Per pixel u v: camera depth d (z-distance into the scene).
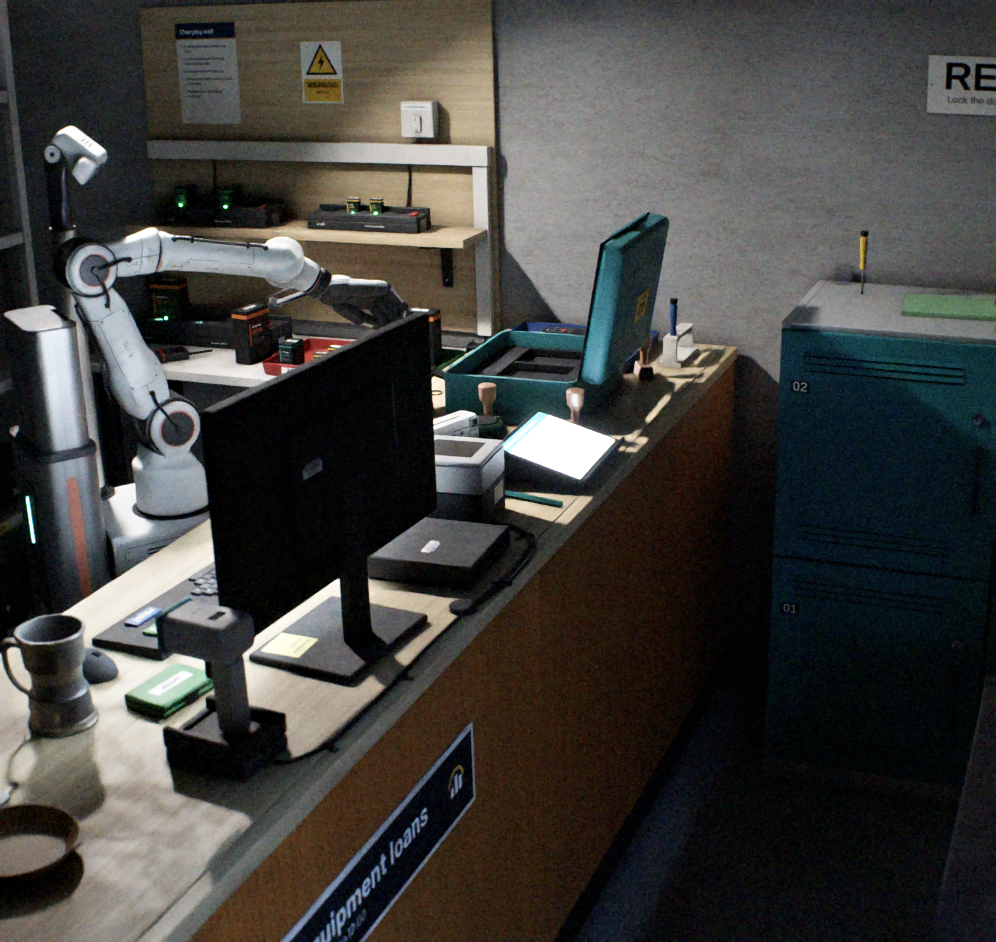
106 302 2.713
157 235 2.744
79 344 2.878
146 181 4.086
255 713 1.822
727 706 3.754
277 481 1.876
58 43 4.051
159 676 1.972
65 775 1.769
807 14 3.272
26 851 1.606
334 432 1.959
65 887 1.548
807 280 3.472
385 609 2.180
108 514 2.899
